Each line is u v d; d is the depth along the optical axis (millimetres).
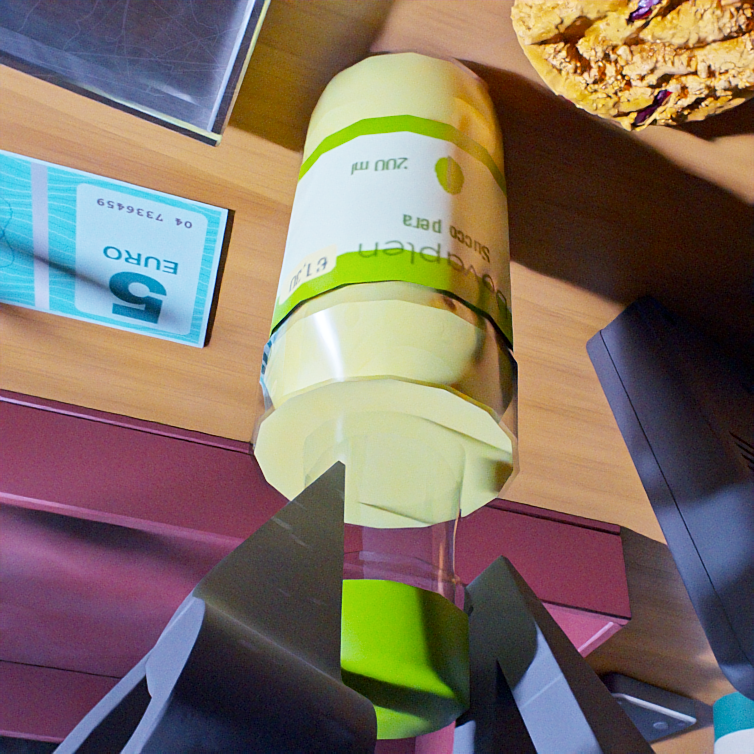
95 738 109
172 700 75
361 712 85
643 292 279
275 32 220
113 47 221
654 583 418
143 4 212
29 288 290
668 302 281
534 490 365
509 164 245
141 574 425
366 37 219
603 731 128
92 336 307
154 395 330
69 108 239
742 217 255
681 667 485
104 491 318
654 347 262
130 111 222
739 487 219
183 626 86
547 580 352
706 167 243
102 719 111
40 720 495
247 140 243
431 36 218
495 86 228
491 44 219
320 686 84
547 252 268
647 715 502
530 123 235
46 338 309
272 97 233
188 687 76
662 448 242
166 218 264
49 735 492
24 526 396
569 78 211
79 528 395
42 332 306
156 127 242
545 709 135
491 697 146
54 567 423
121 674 517
